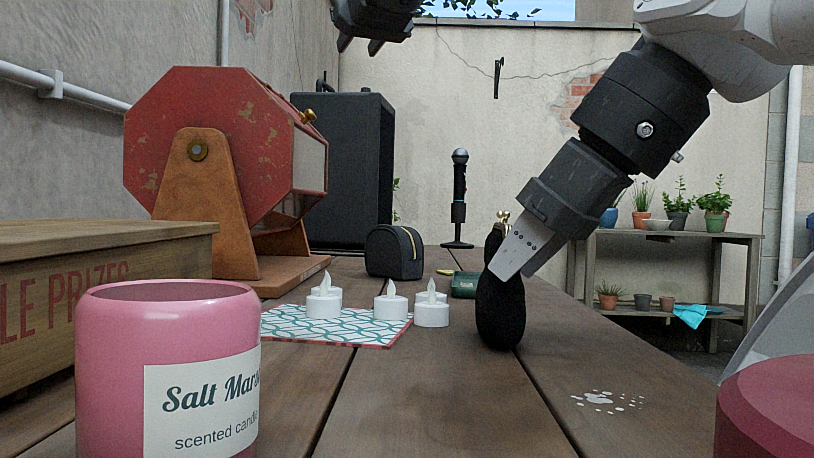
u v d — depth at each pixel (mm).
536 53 3719
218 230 657
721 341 3753
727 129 3699
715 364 3414
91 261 411
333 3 3386
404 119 3763
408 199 3782
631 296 3760
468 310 721
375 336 551
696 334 3756
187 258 584
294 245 1162
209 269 647
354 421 343
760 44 388
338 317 636
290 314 644
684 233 3264
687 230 3658
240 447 259
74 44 914
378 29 853
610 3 6928
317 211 1589
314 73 2938
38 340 356
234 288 298
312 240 1594
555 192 480
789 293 554
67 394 373
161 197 792
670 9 425
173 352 235
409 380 426
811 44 356
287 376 427
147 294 299
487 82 3736
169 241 540
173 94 818
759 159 3700
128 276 465
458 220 1780
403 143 3769
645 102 452
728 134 3700
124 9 1063
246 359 259
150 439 235
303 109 1584
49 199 865
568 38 3709
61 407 349
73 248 381
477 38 3727
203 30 1447
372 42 924
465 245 1759
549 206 467
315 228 1591
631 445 320
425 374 443
